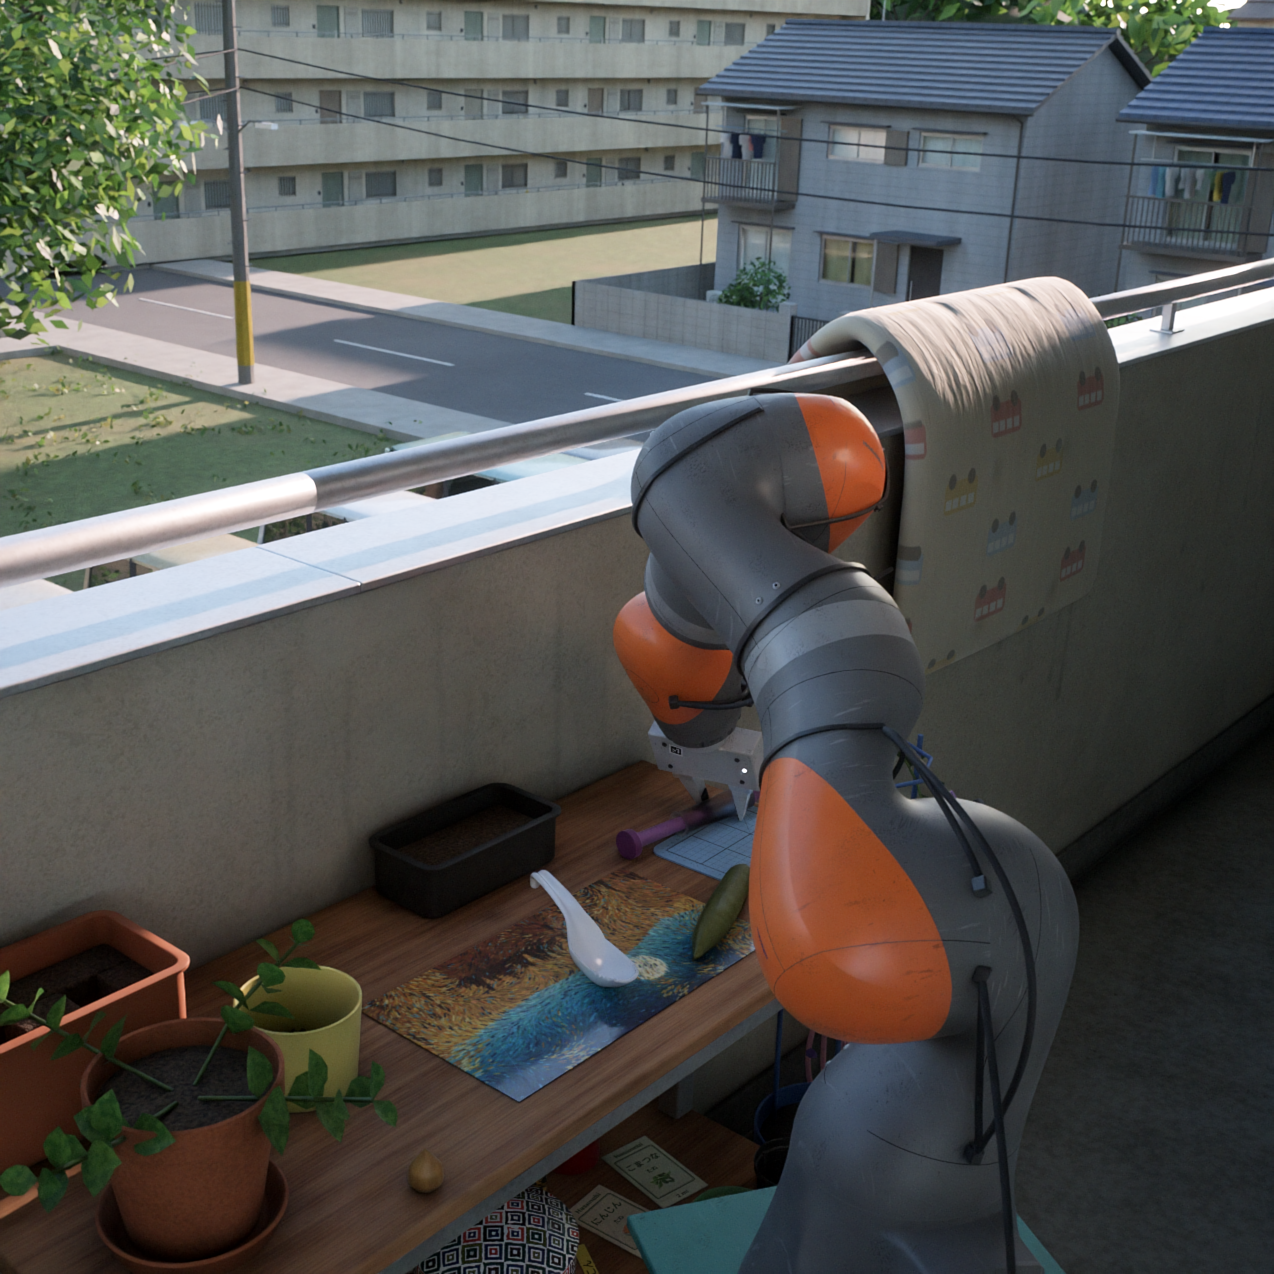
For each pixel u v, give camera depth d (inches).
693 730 71.28
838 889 44.70
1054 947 45.88
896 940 44.07
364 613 68.46
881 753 47.62
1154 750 145.77
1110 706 135.13
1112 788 140.13
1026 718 122.78
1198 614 145.80
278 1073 49.59
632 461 87.32
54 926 58.50
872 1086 48.82
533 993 64.24
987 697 116.69
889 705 48.73
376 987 64.41
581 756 82.22
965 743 115.80
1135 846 143.36
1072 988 121.58
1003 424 102.21
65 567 59.65
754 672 51.28
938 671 109.86
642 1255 54.97
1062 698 127.07
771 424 54.01
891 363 95.34
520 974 65.50
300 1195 52.93
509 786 75.81
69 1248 50.34
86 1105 47.86
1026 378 104.32
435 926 68.88
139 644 59.91
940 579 100.47
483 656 74.78
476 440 74.62
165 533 62.43
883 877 44.66
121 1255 48.81
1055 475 109.58
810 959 44.47
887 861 44.90
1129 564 130.74
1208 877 138.44
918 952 44.08
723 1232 55.71
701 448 53.67
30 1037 52.16
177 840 63.85
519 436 76.40
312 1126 56.23
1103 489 115.80
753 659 51.31
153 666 60.95
